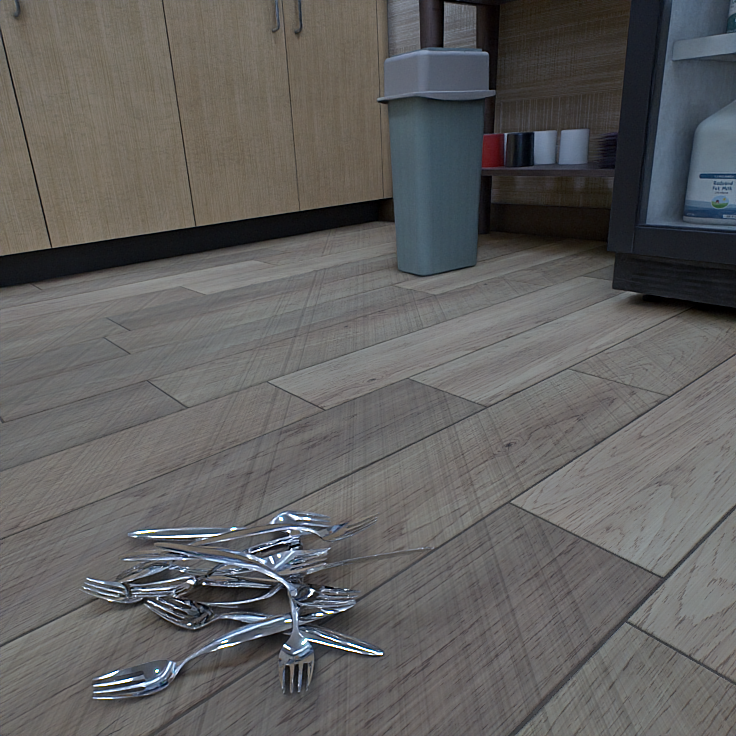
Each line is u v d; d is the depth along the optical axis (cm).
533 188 201.9
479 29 191.0
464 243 160.0
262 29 198.9
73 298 157.6
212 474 69.1
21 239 169.1
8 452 77.4
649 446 69.2
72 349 116.5
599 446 69.9
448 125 145.6
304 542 53.2
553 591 48.7
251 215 213.3
